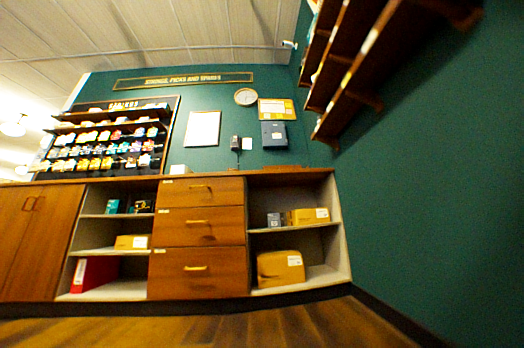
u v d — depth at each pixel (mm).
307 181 1243
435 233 395
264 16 1442
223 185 937
